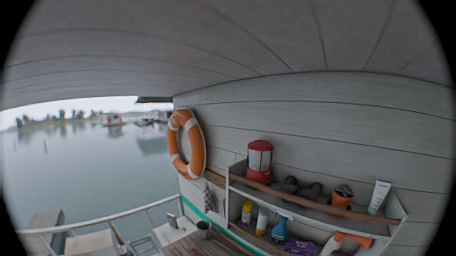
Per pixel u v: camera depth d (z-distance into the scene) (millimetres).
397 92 194
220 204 922
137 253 1024
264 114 606
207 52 335
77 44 131
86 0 54
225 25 206
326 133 420
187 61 395
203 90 908
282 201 439
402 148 194
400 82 176
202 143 869
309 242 423
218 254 757
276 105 558
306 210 367
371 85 269
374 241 181
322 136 432
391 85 208
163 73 502
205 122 927
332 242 312
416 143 144
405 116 179
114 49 220
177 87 846
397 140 211
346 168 366
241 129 712
